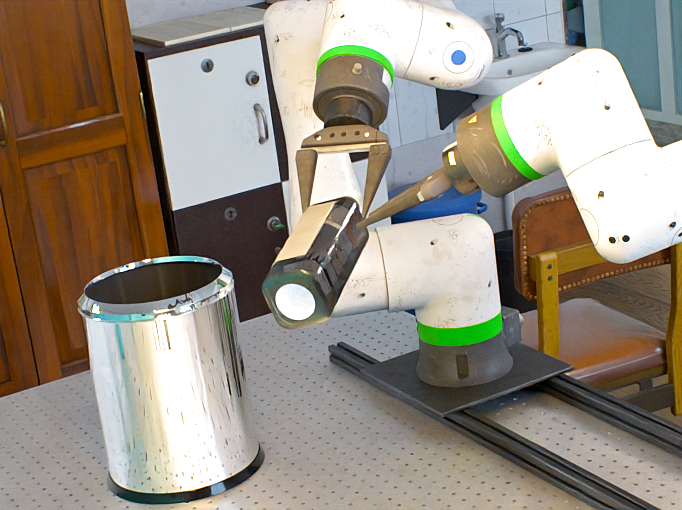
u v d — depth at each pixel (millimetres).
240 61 4347
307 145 2057
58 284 4158
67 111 4072
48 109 4046
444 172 1827
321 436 2471
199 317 2258
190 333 2255
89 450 2536
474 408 2497
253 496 2304
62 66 4041
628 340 3565
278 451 2439
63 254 4148
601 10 6678
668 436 2258
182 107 4290
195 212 4374
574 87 1719
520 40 5018
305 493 2291
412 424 2470
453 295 2455
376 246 2452
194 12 4663
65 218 4130
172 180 4320
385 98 2068
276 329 2950
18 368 4149
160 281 2449
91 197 4153
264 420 2558
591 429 2372
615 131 1707
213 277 2412
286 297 1835
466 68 2137
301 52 2520
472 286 2455
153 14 4601
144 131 4185
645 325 3642
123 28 4097
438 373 2502
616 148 1703
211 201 4393
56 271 4148
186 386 2271
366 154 4608
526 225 3278
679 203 1698
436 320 2479
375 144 2028
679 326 3490
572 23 7107
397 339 2822
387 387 2591
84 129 4102
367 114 2057
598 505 2125
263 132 4427
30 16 3974
